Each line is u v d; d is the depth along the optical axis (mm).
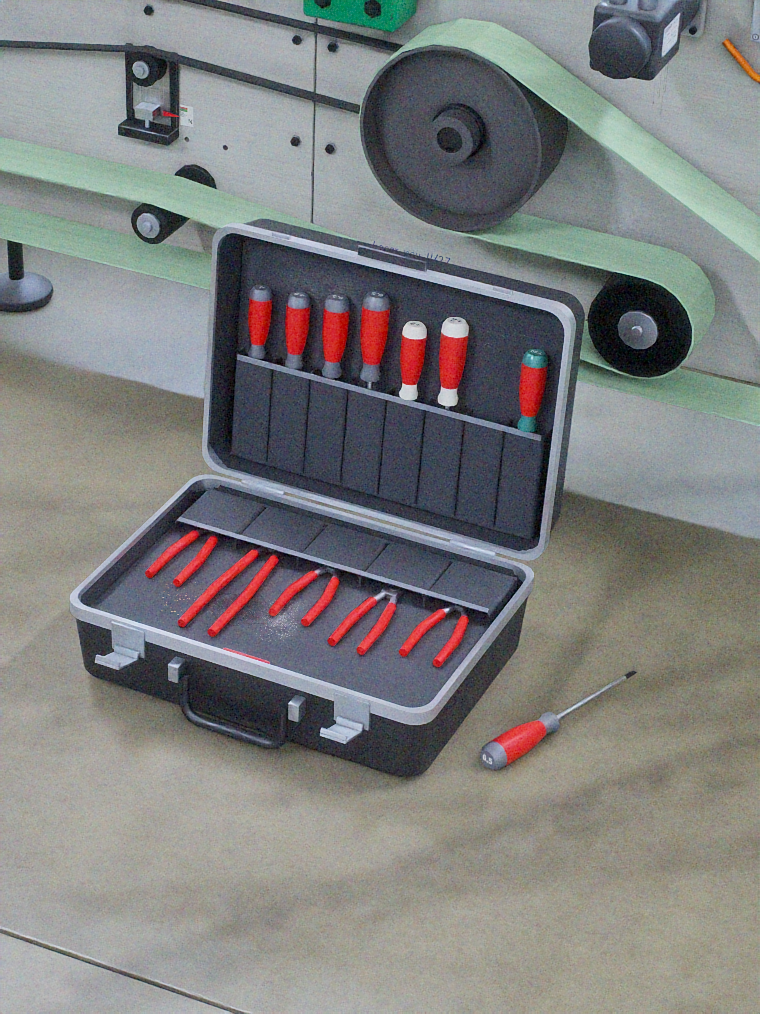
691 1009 2481
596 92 3099
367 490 3038
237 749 2814
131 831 2686
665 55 2875
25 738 2818
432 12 3138
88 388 3502
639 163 2986
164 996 2472
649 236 3170
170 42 3321
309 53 3241
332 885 2622
